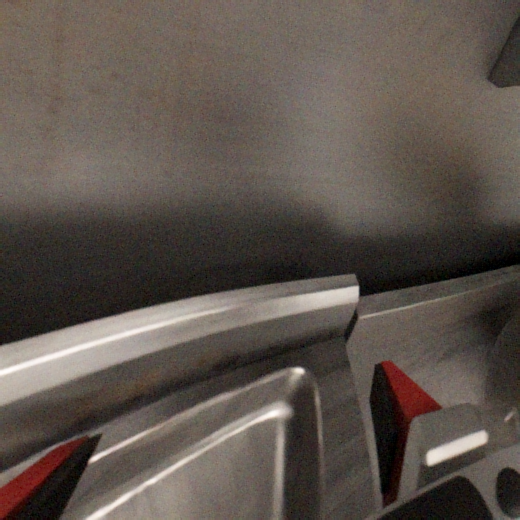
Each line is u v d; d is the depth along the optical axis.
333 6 0.253
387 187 0.393
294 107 0.278
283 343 0.297
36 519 0.063
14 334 0.257
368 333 0.375
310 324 0.304
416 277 0.540
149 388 0.238
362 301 0.368
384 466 0.076
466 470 0.058
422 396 0.084
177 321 0.231
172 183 0.252
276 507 0.228
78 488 0.204
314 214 0.352
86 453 0.070
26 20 0.176
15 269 0.234
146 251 0.269
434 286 0.445
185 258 0.292
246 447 0.243
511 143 0.485
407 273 0.519
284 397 0.267
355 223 0.395
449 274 0.598
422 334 0.456
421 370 0.405
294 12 0.239
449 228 0.514
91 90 0.200
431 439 0.065
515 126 0.469
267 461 0.241
